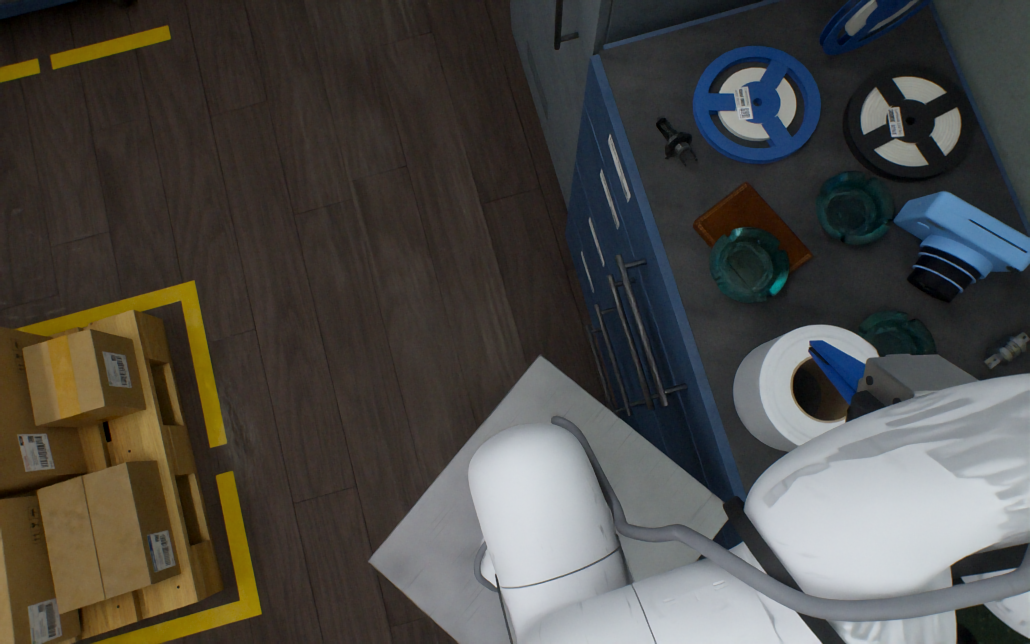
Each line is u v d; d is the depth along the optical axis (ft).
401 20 6.677
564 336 6.084
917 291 2.903
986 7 2.924
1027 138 2.897
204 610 5.789
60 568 5.018
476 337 6.110
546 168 6.361
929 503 0.831
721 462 2.906
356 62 6.617
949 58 3.077
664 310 3.158
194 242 6.359
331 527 5.870
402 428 5.995
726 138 3.009
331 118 6.525
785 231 2.935
